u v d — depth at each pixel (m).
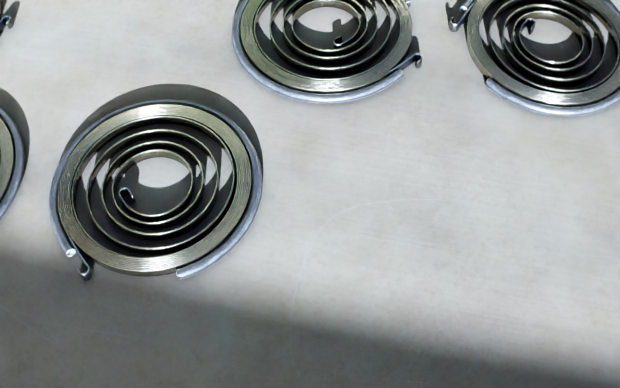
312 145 0.391
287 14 0.435
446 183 0.378
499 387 0.322
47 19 0.446
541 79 0.408
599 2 0.435
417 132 0.394
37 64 0.427
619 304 0.340
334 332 0.338
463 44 0.426
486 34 0.430
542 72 0.412
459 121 0.398
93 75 0.421
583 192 0.373
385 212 0.370
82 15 0.446
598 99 0.397
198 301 0.347
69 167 0.380
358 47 0.426
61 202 0.369
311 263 0.356
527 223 0.365
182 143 0.394
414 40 0.428
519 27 0.433
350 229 0.365
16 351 0.335
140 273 0.351
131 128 0.398
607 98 0.398
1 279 0.354
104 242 0.364
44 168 0.388
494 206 0.370
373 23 0.436
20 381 0.327
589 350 0.329
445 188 0.376
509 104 0.403
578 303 0.341
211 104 0.407
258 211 0.372
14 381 0.327
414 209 0.370
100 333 0.339
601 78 0.412
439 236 0.362
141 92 0.413
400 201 0.373
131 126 0.397
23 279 0.354
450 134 0.393
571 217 0.366
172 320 0.342
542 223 0.364
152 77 0.418
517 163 0.383
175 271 0.354
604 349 0.329
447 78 0.413
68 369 0.330
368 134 0.394
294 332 0.338
